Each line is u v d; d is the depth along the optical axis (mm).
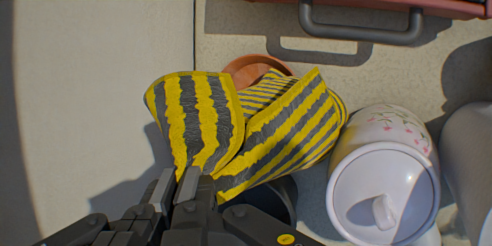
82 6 297
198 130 168
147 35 404
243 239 107
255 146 195
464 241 404
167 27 441
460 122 336
